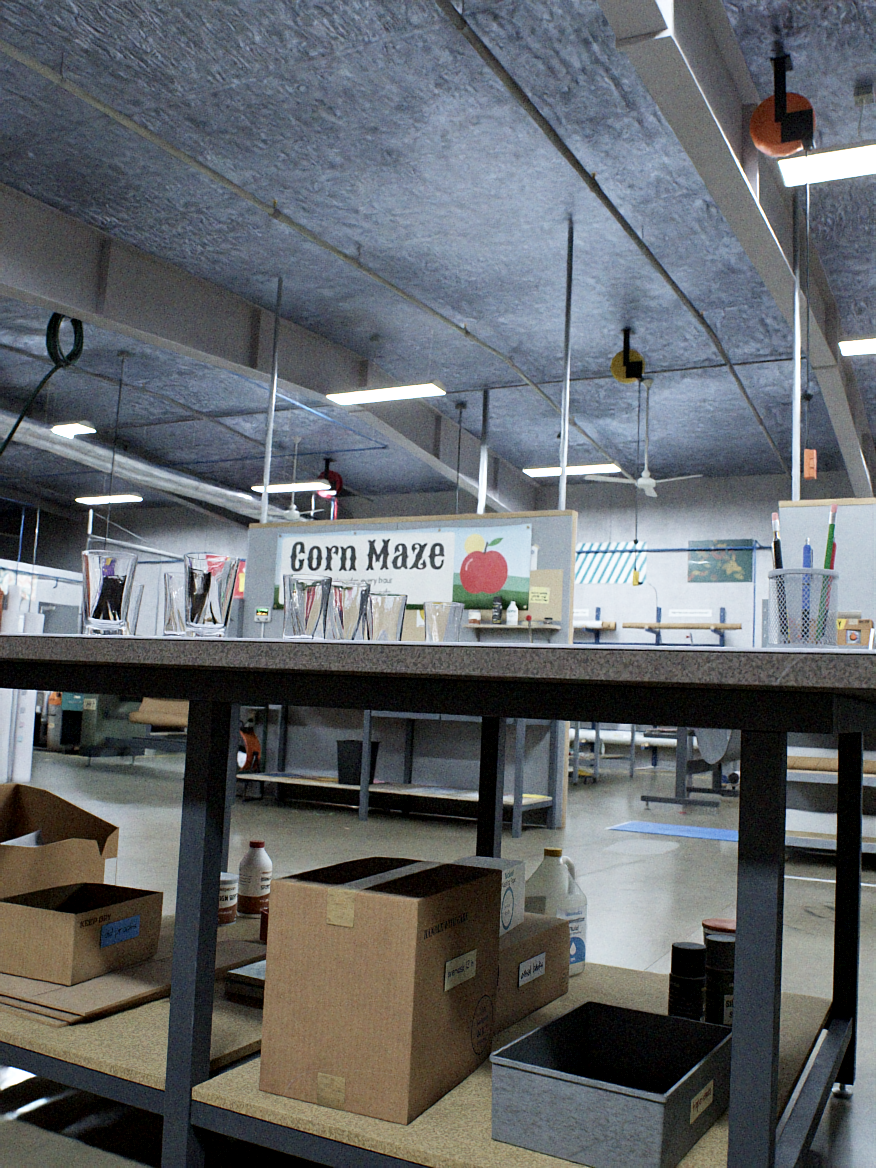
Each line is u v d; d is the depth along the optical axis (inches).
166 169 263.23
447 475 521.83
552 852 96.59
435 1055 62.56
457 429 524.40
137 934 86.63
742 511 564.40
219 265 332.31
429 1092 61.71
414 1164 55.78
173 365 456.42
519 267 329.58
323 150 252.04
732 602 561.20
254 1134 60.62
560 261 323.47
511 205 282.41
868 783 220.15
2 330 405.68
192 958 63.84
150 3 192.02
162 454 614.11
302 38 203.69
